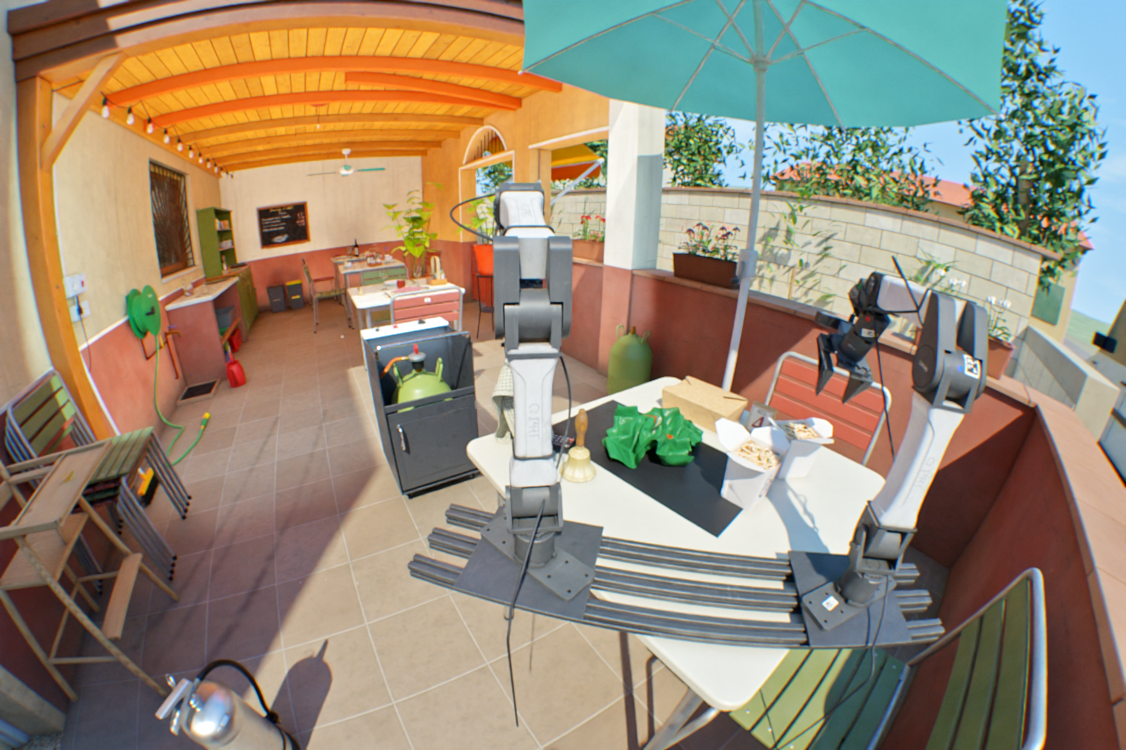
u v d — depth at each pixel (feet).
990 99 1.941
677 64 5.243
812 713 1.702
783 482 2.610
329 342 13.324
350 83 7.358
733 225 14.254
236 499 5.495
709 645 1.516
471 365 5.571
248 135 10.356
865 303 1.761
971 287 7.169
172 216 9.230
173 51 3.433
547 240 1.434
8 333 2.046
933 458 1.141
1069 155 3.875
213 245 12.340
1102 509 0.863
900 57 2.717
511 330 1.465
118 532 4.064
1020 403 2.767
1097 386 1.853
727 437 2.457
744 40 3.391
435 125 13.918
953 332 1.013
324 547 4.848
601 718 2.977
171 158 8.262
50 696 1.216
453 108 11.648
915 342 4.241
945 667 1.956
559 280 1.419
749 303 6.524
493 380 10.274
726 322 7.058
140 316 6.097
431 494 6.090
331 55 6.034
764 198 12.729
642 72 5.390
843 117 5.102
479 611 4.157
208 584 3.849
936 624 1.200
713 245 14.633
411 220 17.132
